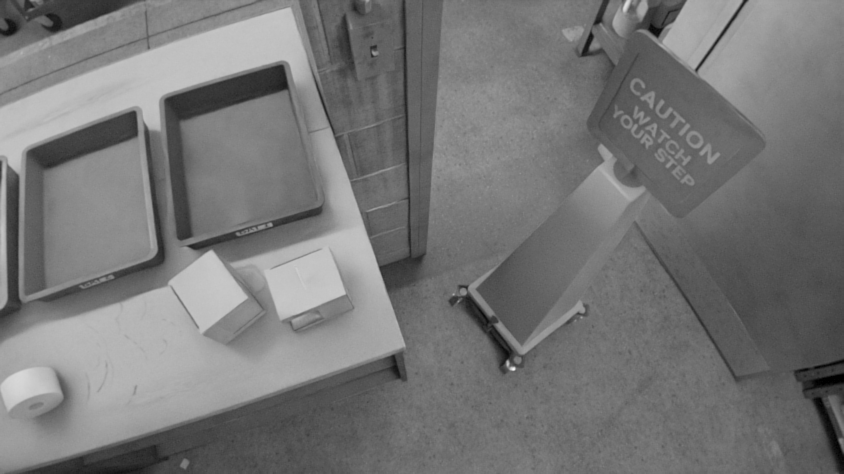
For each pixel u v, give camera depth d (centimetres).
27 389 70.1
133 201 92.4
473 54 229.2
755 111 116.0
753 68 111.0
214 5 250.7
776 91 107.3
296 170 93.6
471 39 233.1
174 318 83.3
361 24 71.4
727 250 146.6
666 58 62.9
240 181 93.1
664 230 174.1
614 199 85.1
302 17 71.3
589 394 167.3
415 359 174.4
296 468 161.4
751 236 134.5
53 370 76.9
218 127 98.4
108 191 93.6
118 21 250.8
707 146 65.7
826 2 83.8
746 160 60.6
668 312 177.4
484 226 193.9
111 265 87.2
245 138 97.0
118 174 95.0
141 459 145.9
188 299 73.9
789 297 128.1
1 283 86.6
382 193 132.7
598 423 163.3
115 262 87.4
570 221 100.1
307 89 101.8
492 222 194.5
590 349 173.4
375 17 71.9
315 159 94.9
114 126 95.9
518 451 161.0
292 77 95.6
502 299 152.5
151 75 105.6
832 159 99.4
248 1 250.4
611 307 179.1
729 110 58.7
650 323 176.1
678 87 64.3
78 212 92.0
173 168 90.1
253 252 87.6
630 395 166.4
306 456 162.9
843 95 90.0
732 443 157.7
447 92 220.8
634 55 67.6
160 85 104.3
